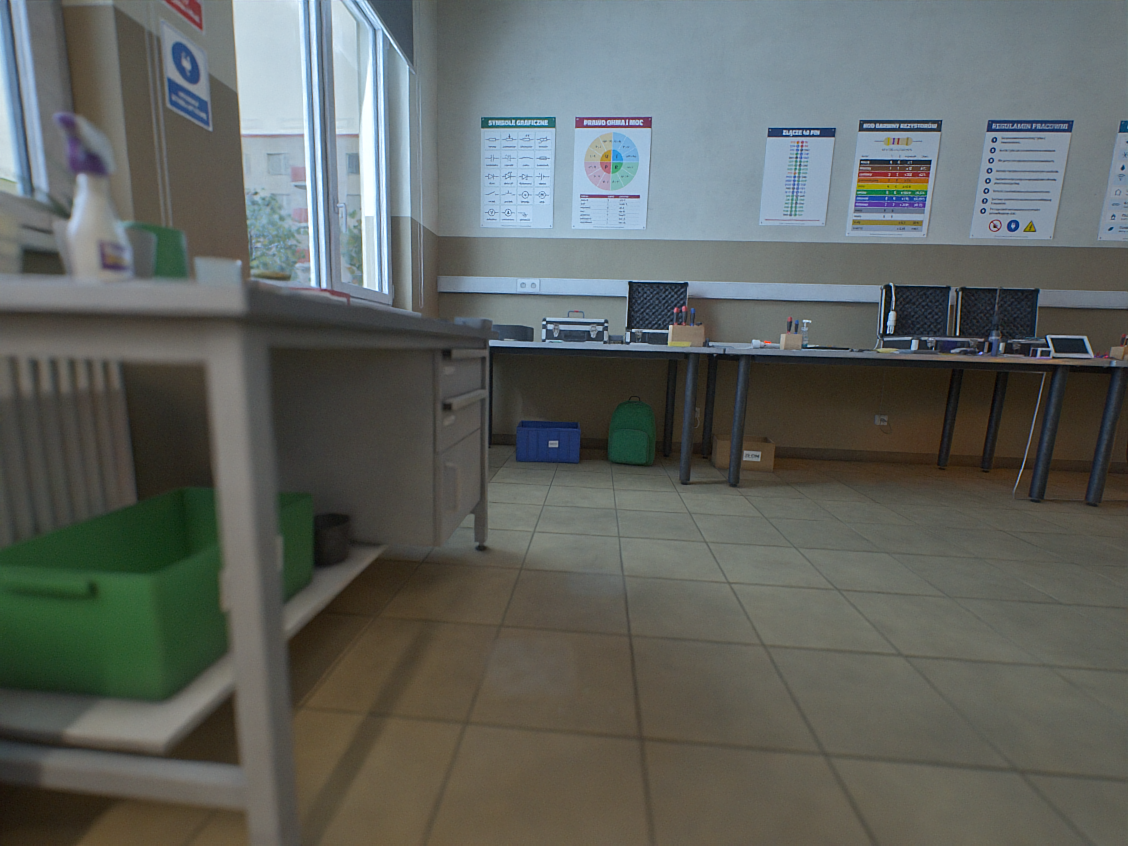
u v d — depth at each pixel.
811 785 0.809
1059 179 3.015
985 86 2.973
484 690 1.011
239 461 0.517
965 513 2.295
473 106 3.228
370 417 1.215
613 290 3.290
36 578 0.659
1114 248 3.055
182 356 0.512
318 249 2.225
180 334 0.508
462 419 1.397
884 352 2.395
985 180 3.049
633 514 2.134
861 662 1.143
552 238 3.321
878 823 0.746
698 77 3.093
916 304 2.992
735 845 0.706
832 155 3.097
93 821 0.709
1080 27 2.884
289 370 1.212
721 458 3.040
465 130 3.256
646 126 3.158
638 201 3.235
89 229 0.645
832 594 1.468
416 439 1.214
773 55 3.039
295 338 0.598
